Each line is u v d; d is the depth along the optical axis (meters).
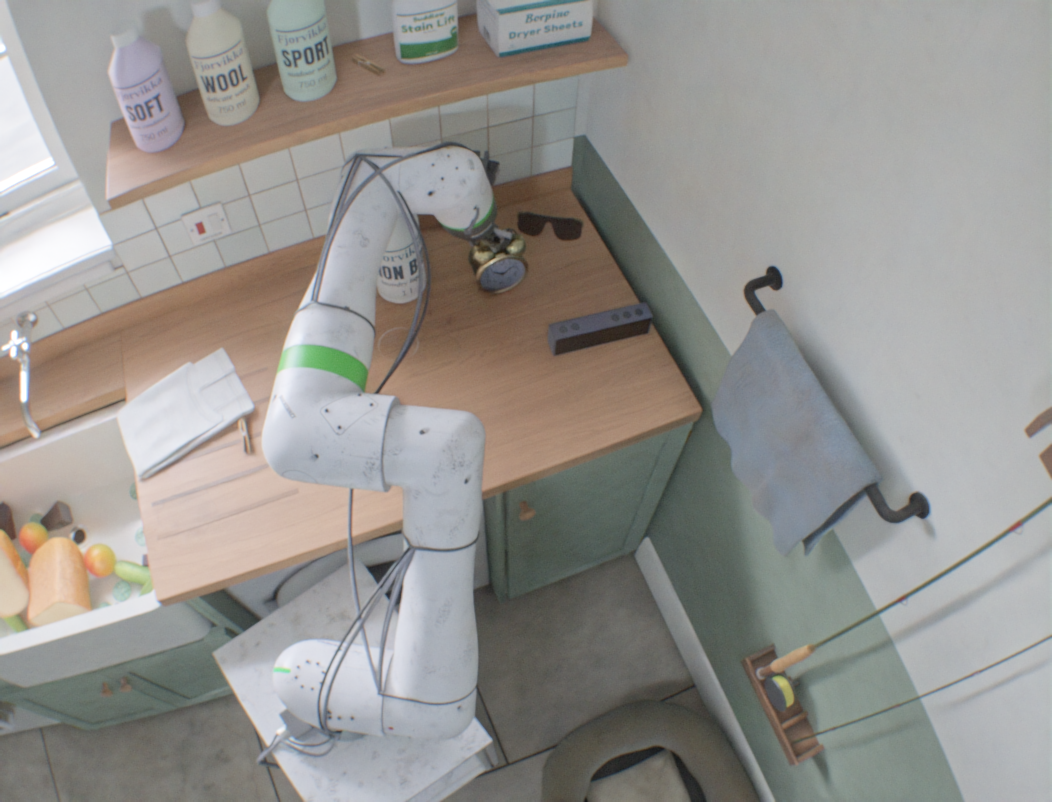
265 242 1.483
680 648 2.042
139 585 1.465
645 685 2.006
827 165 0.877
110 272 1.340
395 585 0.960
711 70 1.045
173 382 1.405
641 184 1.418
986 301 0.688
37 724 1.769
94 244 1.303
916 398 0.854
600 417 1.403
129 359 1.449
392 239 1.362
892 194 0.780
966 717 0.870
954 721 0.901
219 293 1.530
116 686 1.502
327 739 1.148
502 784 1.856
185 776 1.805
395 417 0.925
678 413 1.411
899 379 0.877
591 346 1.480
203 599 1.329
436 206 1.108
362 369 0.986
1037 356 0.634
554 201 1.690
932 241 0.742
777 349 1.008
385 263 1.415
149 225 1.306
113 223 1.259
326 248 0.979
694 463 1.612
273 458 0.919
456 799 1.830
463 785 1.851
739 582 1.562
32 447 1.379
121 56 0.883
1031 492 0.686
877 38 0.698
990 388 0.718
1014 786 0.761
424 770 1.182
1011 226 0.618
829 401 0.956
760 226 1.078
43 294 1.292
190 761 1.831
